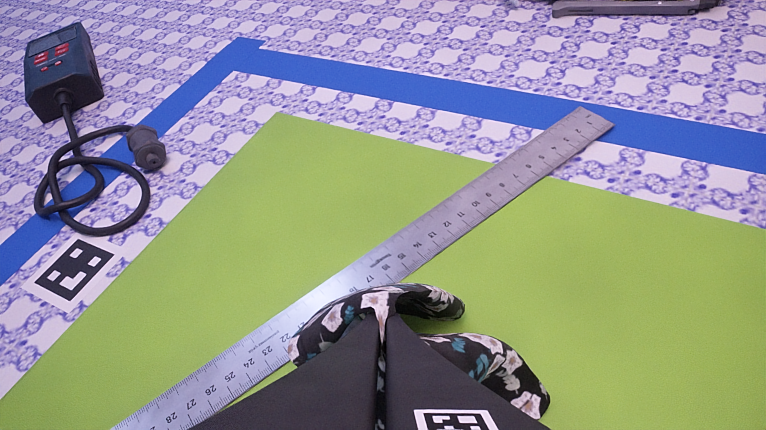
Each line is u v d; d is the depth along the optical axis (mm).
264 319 278
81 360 281
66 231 353
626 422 216
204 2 544
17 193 390
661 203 286
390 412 99
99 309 301
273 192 339
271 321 275
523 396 223
